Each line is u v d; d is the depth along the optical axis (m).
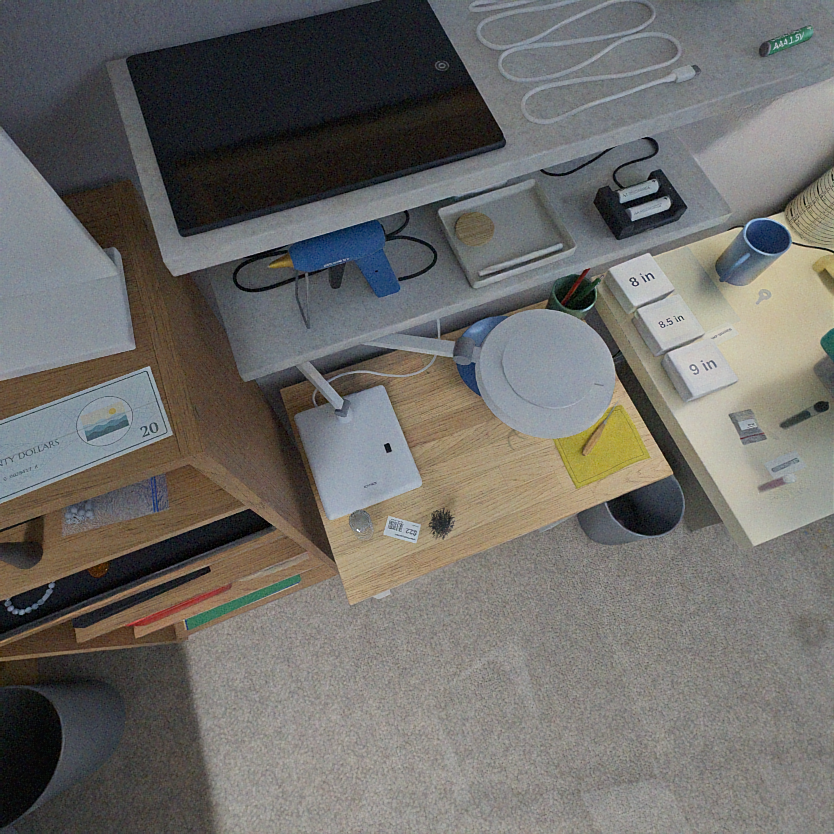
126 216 0.504
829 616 1.541
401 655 1.472
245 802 1.347
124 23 0.419
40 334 0.445
